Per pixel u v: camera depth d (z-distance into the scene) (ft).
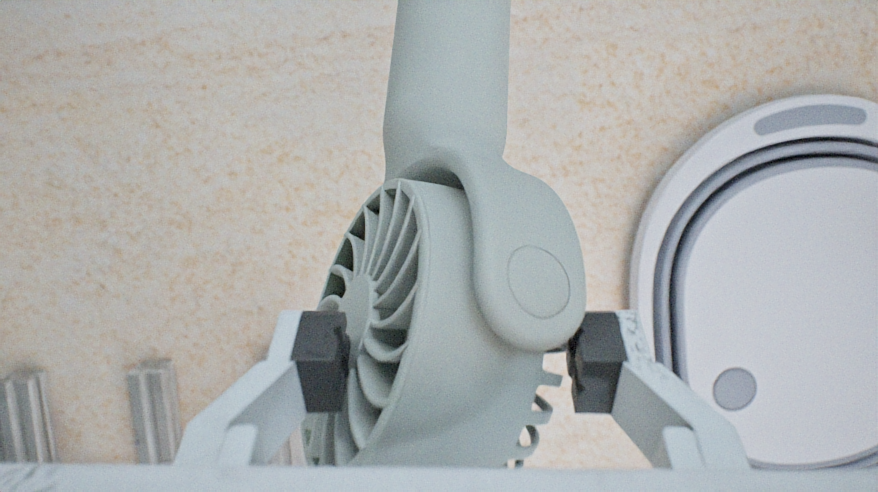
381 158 1.888
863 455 1.989
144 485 0.359
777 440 1.965
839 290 1.909
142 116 1.832
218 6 1.803
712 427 0.408
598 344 0.470
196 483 0.360
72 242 1.869
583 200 1.940
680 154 1.938
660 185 1.878
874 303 1.921
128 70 1.812
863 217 1.881
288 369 0.460
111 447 1.961
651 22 1.878
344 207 1.901
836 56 1.924
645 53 1.890
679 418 0.419
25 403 1.826
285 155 1.870
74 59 1.800
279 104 1.849
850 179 1.863
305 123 1.861
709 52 1.900
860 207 1.877
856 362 1.944
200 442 0.409
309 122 1.861
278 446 0.479
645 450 0.465
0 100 1.803
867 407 1.967
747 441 1.959
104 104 1.821
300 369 0.471
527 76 1.879
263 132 1.858
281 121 1.856
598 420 2.042
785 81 1.926
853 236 1.888
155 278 1.898
